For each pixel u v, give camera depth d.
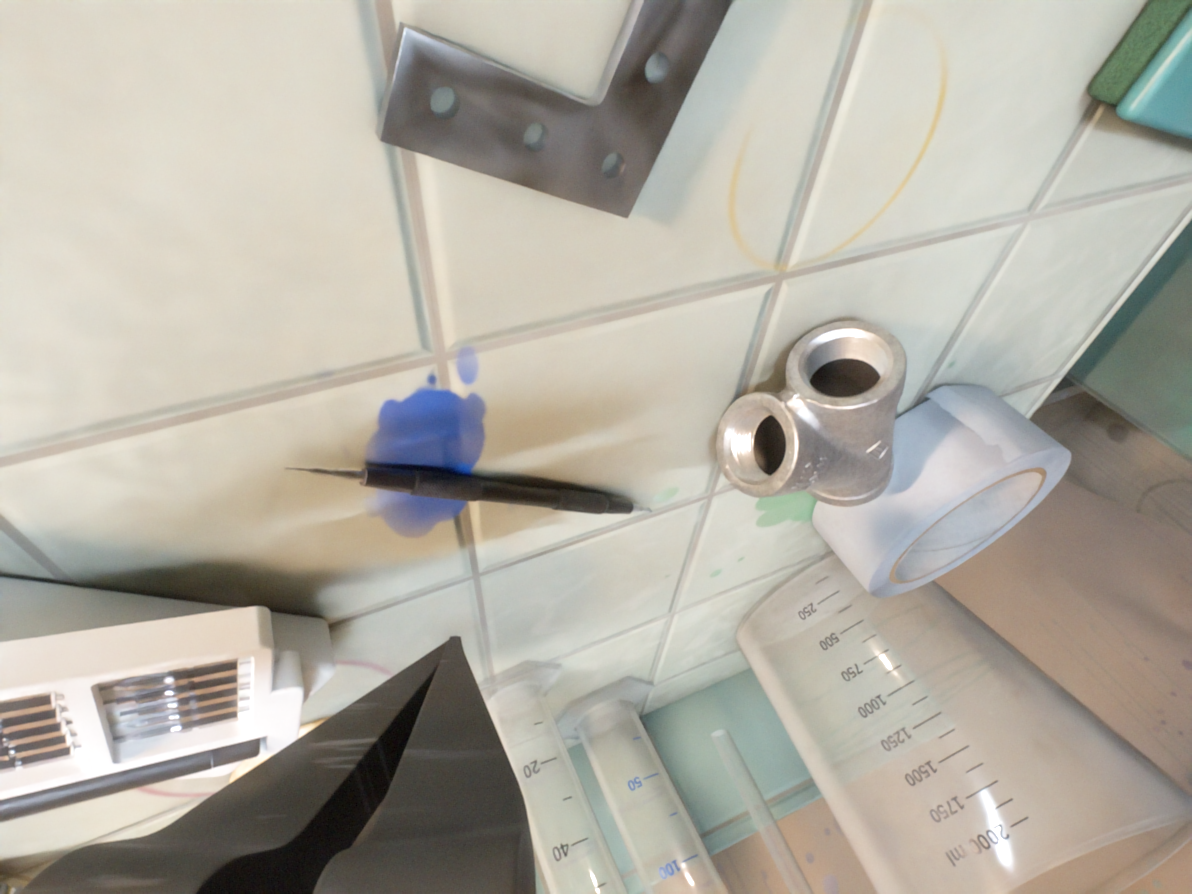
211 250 0.122
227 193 0.116
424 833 0.071
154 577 0.177
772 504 0.302
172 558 0.175
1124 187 0.231
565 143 0.130
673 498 0.262
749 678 0.502
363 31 0.107
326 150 0.118
